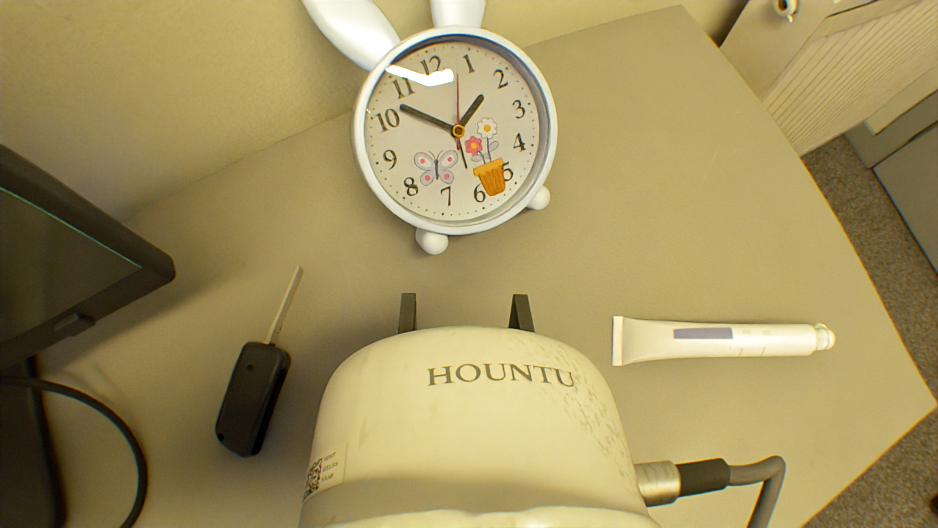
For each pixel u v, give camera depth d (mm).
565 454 86
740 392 267
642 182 308
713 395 267
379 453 86
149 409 252
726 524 242
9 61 173
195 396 257
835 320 283
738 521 242
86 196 271
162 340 266
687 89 335
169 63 226
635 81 335
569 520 63
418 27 301
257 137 322
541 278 286
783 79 430
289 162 306
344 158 307
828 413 263
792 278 291
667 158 315
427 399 93
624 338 273
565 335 276
